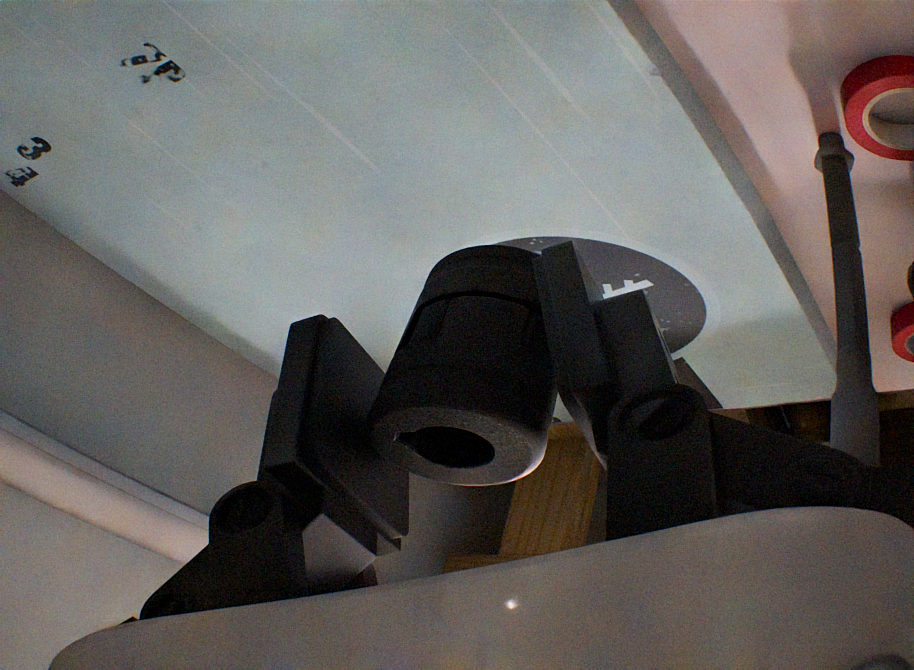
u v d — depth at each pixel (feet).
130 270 1.734
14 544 1.599
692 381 1.725
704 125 1.134
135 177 1.423
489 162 1.242
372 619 0.248
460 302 0.460
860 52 0.999
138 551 1.871
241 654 0.253
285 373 0.439
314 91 1.161
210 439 2.132
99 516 1.609
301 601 0.270
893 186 1.220
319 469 0.394
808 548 0.215
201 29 1.071
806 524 0.221
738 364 1.632
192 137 1.298
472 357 0.425
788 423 1.987
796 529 0.221
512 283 0.473
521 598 0.236
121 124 1.291
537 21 0.978
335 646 0.244
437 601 0.246
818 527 0.219
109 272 1.961
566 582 0.235
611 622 0.219
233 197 1.433
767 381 1.671
